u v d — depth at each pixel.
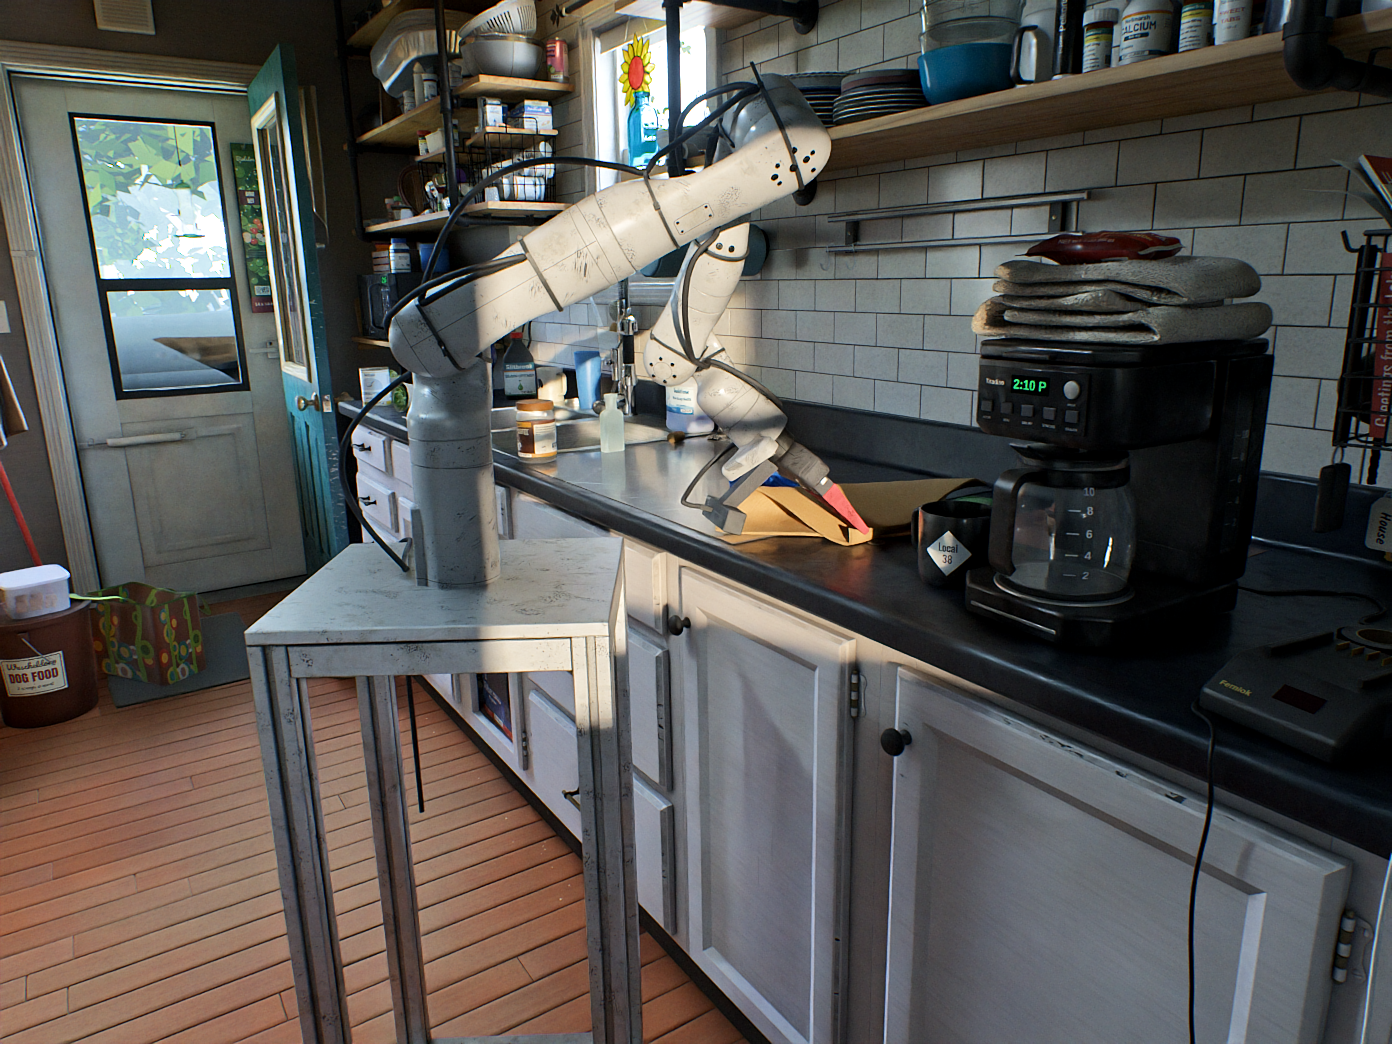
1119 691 0.834
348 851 2.177
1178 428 0.893
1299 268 1.210
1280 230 1.223
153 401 3.781
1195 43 1.014
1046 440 0.913
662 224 0.959
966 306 1.665
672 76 1.742
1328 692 0.728
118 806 2.386
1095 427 0.868
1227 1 0.979
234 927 1.926
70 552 3.605
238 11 3.587
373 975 1.784
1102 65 1.109
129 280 3.661
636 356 2.663
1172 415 0.884
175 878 2.089
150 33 3.424
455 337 0.983
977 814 0.989
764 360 2.173
